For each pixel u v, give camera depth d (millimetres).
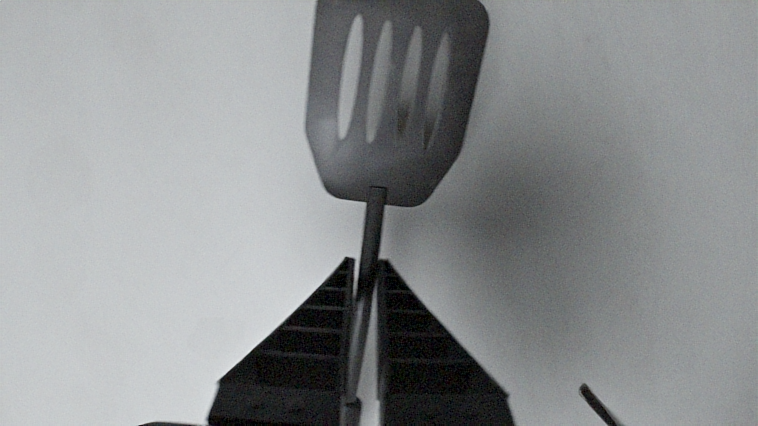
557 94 278
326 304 166
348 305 152
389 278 176
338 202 287
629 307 294
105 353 301
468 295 294
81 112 281
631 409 304
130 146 284
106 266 293
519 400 302
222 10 274
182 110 281
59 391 305
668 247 289
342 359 124
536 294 293
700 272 291
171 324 297
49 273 294
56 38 275
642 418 305
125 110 281
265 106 281
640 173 284
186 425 91
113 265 293
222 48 276
